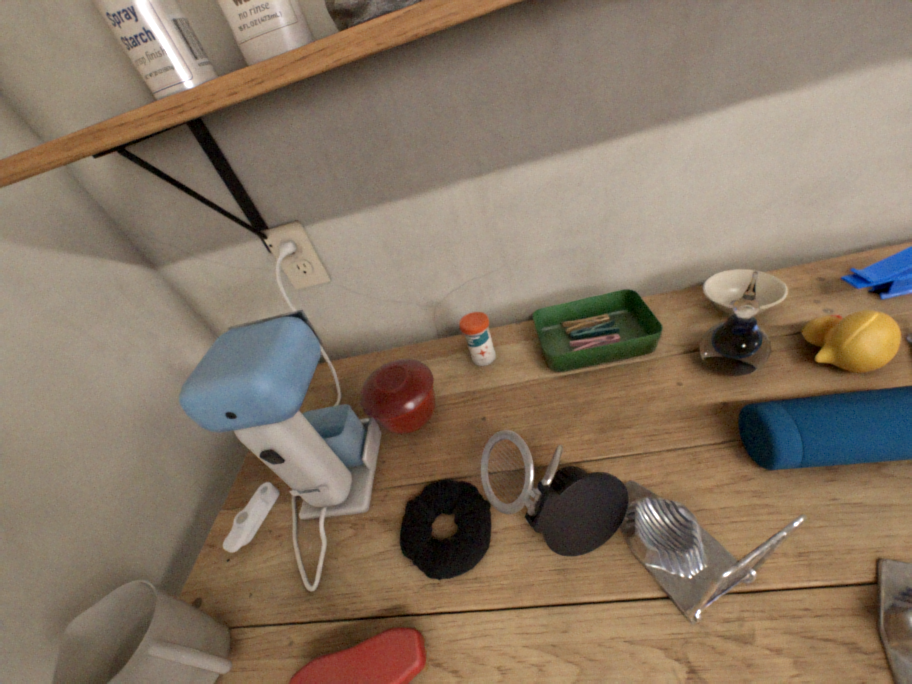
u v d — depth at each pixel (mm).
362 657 344
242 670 400
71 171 551
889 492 364
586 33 444
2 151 476
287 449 406
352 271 657
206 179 557
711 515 390
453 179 554
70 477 479
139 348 599
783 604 326
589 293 684
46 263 499
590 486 363
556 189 563
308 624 416
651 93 483
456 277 664
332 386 709
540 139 519
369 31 276
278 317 438
